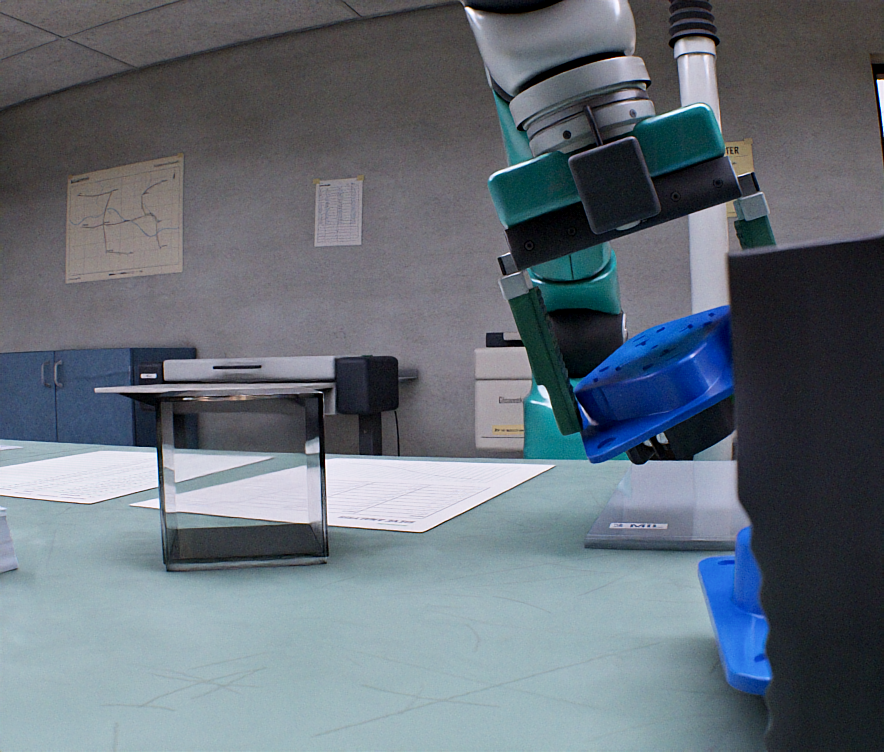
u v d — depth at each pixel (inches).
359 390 99.96
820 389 2.83
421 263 127.61
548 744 7.39
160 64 144.62
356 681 9.15
